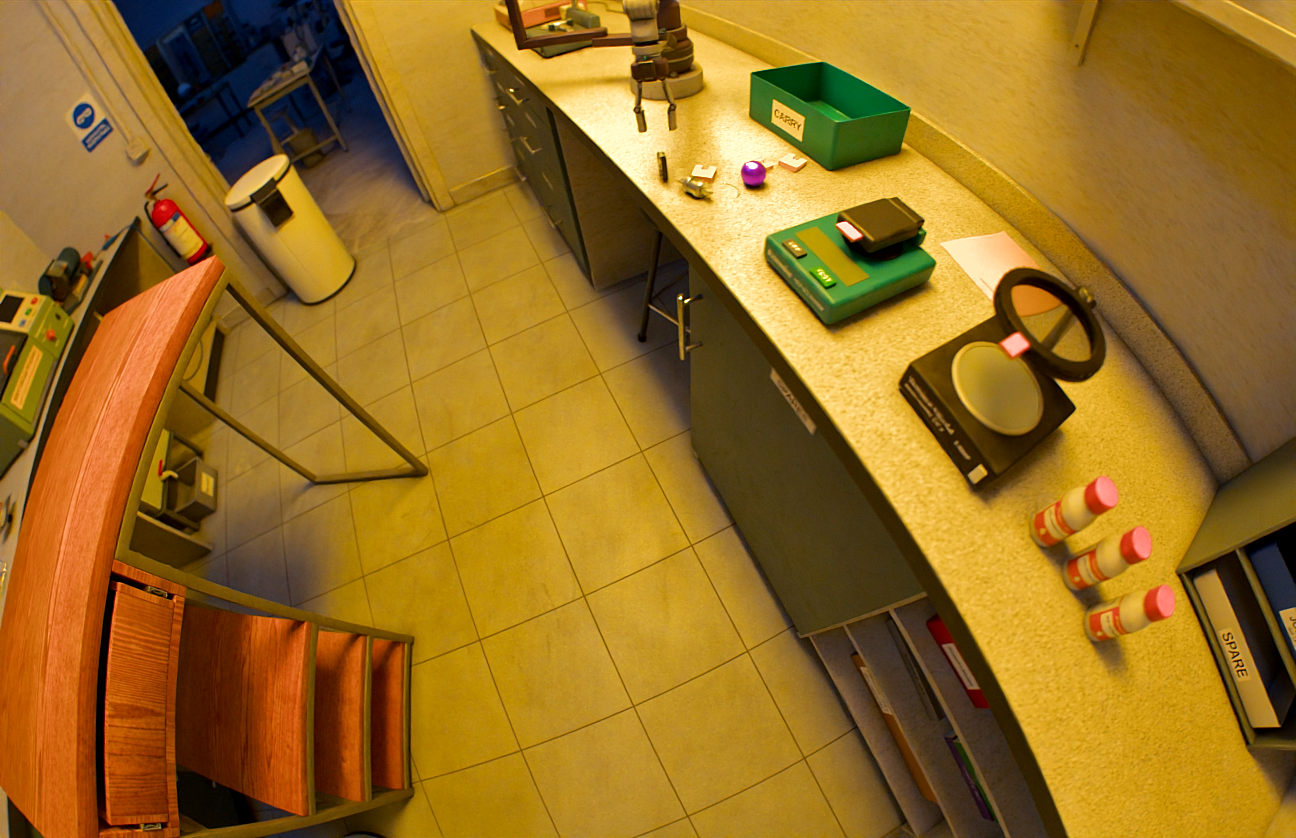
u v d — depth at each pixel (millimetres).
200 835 376
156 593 484
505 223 2127
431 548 1386
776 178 728
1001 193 620
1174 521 359
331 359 1848
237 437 1719
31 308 765
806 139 732
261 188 1476
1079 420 454
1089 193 466
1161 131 294
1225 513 293
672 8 762
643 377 1598
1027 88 471
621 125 872
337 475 1524
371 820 976
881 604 590
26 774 209
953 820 591
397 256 2132
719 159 770
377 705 1098
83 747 259
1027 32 405
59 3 479
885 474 464
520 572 1323
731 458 1021
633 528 1352
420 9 1416
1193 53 189
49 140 804
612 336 1700
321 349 1891
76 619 338
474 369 1706
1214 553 267
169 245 1503
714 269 632
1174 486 380
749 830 912
